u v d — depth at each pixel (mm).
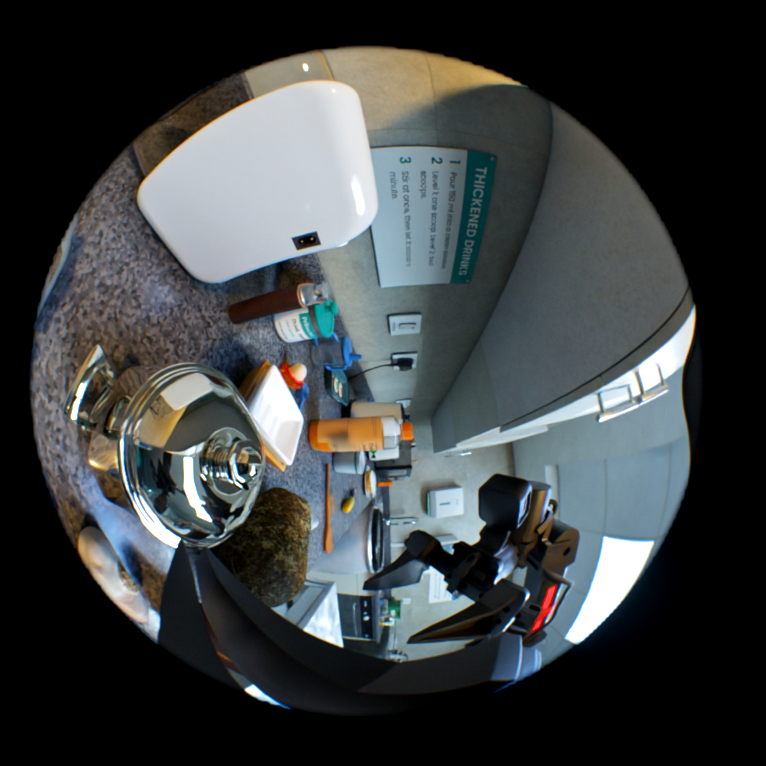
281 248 139
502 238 299
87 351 52
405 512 1892
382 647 872
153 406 54
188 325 159
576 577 551
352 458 586
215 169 64
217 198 85
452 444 1104
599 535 555
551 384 301
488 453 1971
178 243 106
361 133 67
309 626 193
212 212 94
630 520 327
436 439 1602
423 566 153
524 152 122
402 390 1116
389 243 337
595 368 186
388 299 493
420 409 1522
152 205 63
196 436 65
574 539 122
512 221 258
